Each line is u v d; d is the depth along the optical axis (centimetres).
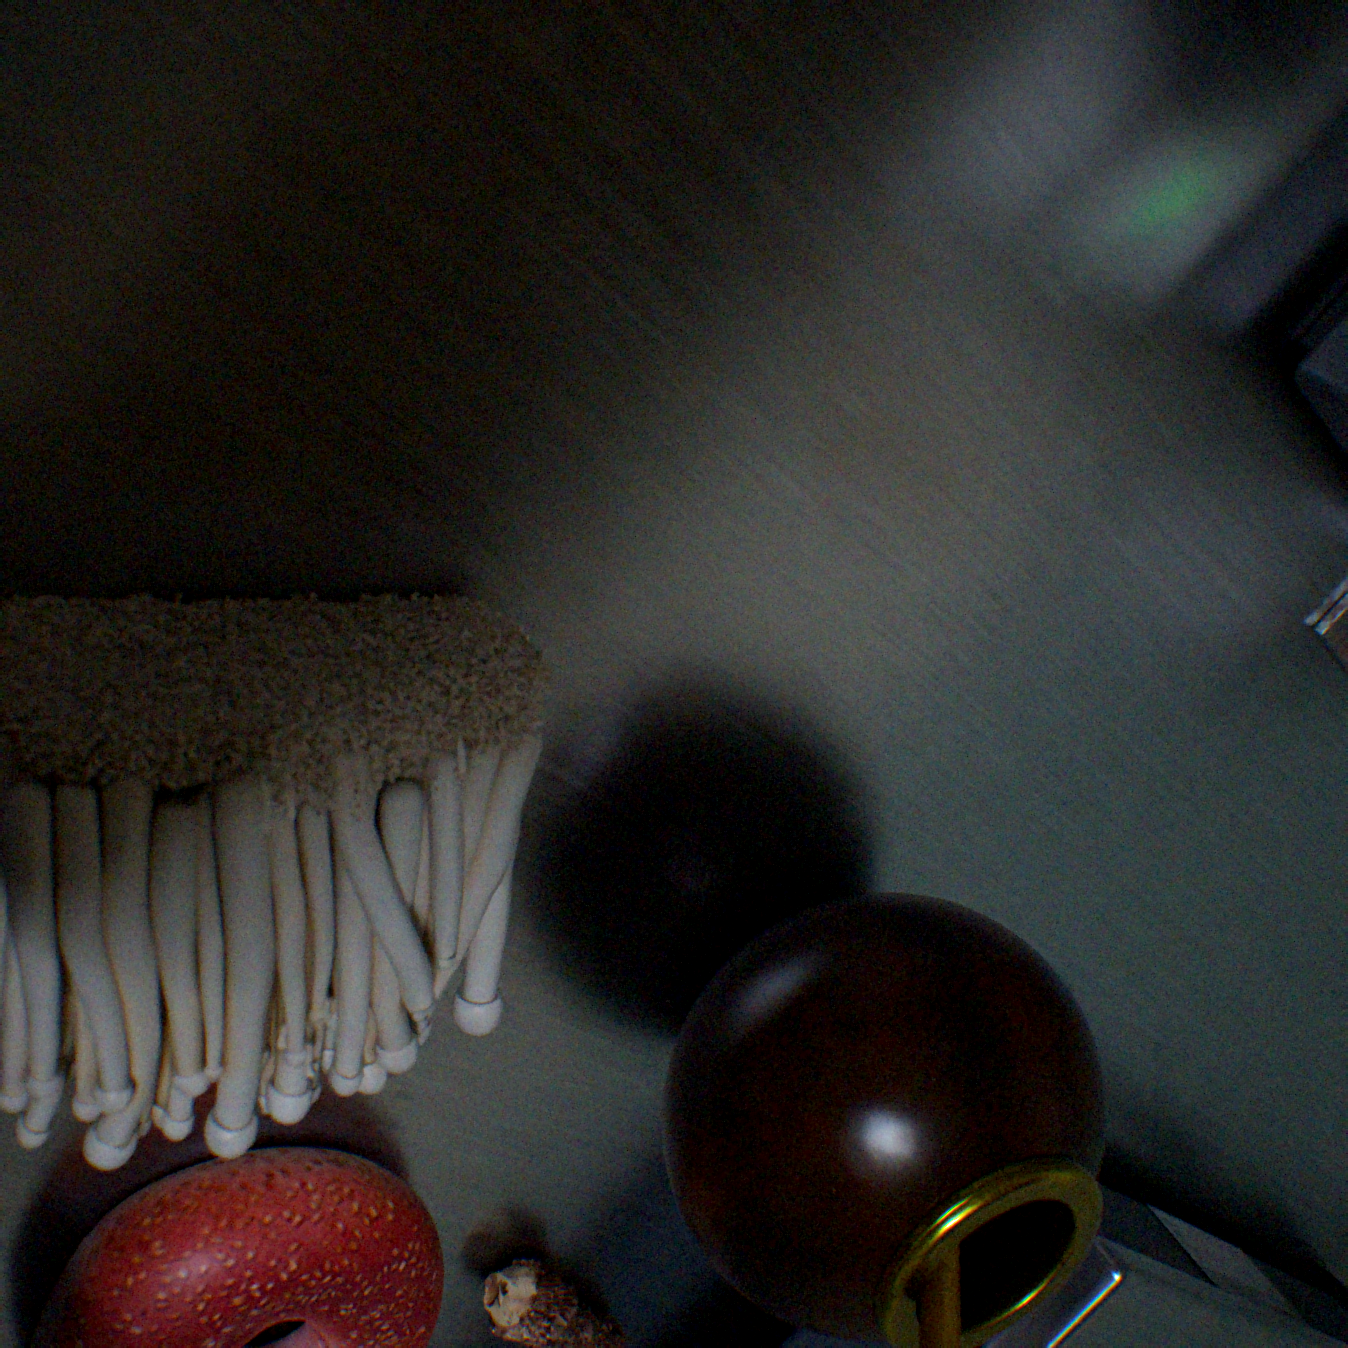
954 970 30.9
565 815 31.7
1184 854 41.6
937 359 29.7
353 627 26.1
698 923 35.0
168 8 21.1
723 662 31.3
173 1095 26.6
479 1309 38.9
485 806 26.9
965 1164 29.5
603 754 31.2
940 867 37.6
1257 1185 53.7
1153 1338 39.7
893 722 34.3
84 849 22.6
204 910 24.4
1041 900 40.0
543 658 26.7
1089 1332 37.9
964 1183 29.6
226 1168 31.6
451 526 27.1
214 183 22.5
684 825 33.2
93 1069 25.3
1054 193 28.8
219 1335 31.0
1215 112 29.4
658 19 24.0
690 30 24.3
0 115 21.0
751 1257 30.9
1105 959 42.6
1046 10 26.8
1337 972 48.4
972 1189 29.4
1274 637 38.4
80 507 24.2
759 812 34.0
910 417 30.1
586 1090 36.3
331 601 26.8
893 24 25.7
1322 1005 49.1
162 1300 30.3
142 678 23.3
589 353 26.5
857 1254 29.8
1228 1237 54.9
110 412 23.6
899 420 30.0
